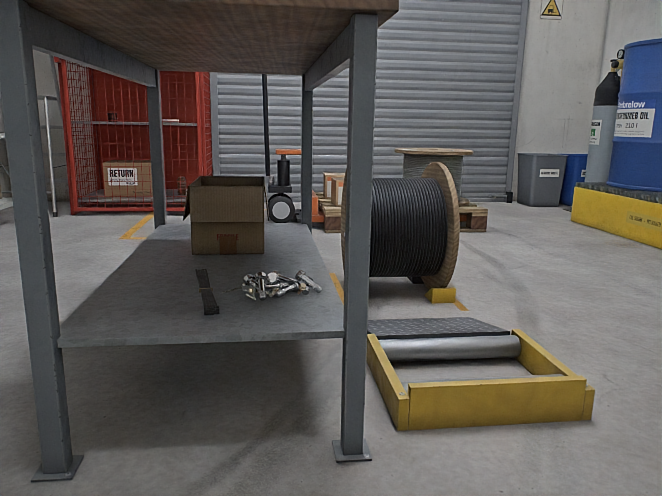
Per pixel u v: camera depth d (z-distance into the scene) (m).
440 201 1.911
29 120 0.842
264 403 1.242
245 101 4.195
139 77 1.641
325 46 1.255
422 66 4.312
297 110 4.252
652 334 1.705
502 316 1.842
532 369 1.409
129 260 1.485
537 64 4.487
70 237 2.945
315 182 4.391
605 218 3.388
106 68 1.290
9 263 2.396
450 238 1.868
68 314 1.784
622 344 1.621
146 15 0.925
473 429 1.151
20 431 1.113
